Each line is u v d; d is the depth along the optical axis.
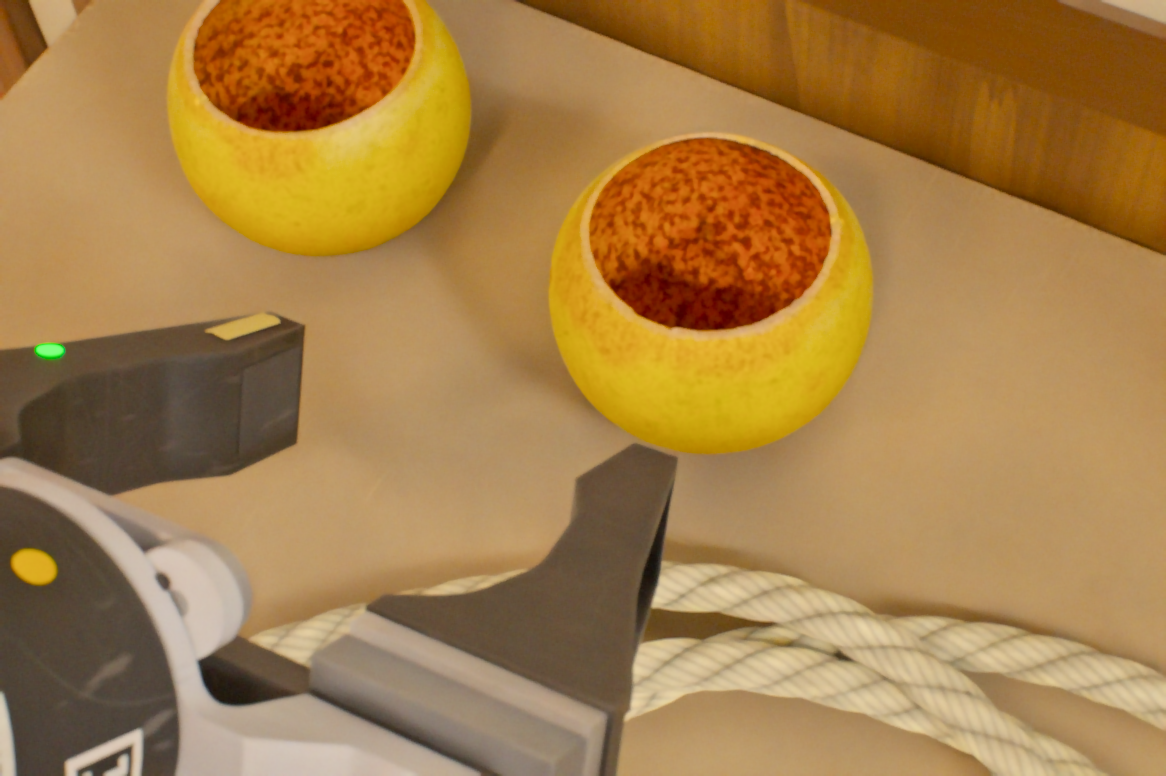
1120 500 0.453
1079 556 0.447
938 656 0.427
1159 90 0.448
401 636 0.282
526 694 0.272
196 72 0.492
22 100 0.538
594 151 0.516
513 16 0.542
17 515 0.268
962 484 0.458
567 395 0.477
